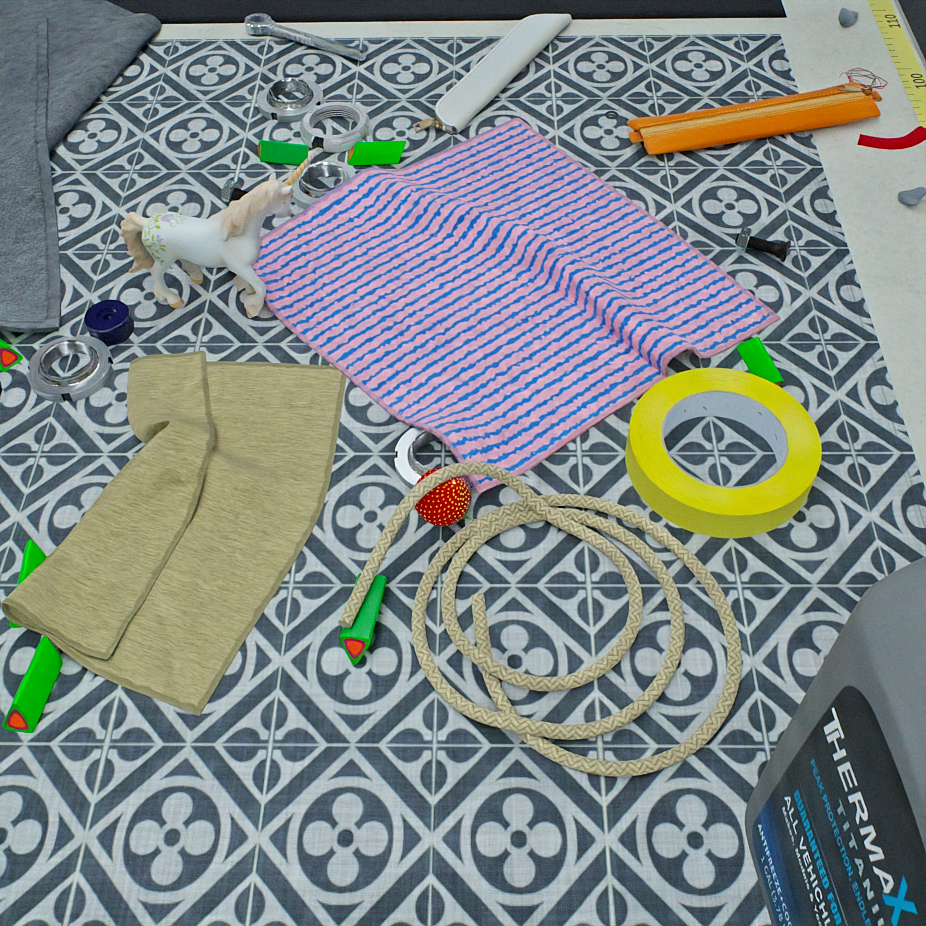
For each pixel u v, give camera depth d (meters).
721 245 0.801
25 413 0.709
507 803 0.541
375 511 0.655
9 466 0.681
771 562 0.628
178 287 0.782
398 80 0.943
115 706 0.578
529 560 0.631
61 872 0.524
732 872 0.519
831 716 0.386
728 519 0.623
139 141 0.894
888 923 0.358
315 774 0.553
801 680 0.581
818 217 0.819
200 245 0.714
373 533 0.645
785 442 0.654
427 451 0.684
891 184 0.845
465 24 1.001
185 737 0.566
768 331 0.745
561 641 0.598
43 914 0.512
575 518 0.642
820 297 0.765
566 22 0.983
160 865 0.525
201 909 0.512
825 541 0.636
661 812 0.537
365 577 0.596
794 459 0.644
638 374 0.718
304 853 0.528
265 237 0.811
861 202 0.832
